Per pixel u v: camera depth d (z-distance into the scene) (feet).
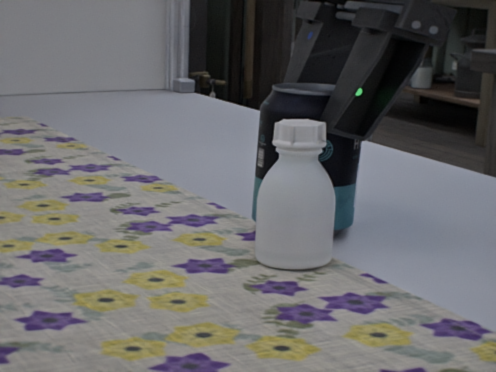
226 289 1.743
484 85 14.494
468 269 1.894
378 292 1.746
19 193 2.372
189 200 2.347
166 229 2.102
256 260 1.909
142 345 1.489
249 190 2.470
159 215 2.210
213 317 1.609
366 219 2.230
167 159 2.804
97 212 2.222
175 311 1.631
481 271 1.884
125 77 4.091
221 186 2.504
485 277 1.850
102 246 1.972
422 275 1.853
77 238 2.022
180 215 2.214
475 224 2.210
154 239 2.028
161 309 1.639
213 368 1.413
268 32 10.786
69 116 3.463
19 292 1.700
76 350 1.463
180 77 4.136
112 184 2.484
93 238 2.025
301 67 2.142
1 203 2.277
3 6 3.805
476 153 14.215
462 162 13.579
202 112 3.613
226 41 11.795
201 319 1.599
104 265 1.856
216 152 2.916
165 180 2.541
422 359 1.462
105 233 2.062
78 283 1.754
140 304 1.659
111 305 1.651
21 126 3.238
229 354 1.464
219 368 1.414
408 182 2.597
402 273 1.862
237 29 11.307
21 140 3.009
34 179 2.516
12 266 1.836
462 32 18.027
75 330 1.539
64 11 3.909
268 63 10.891
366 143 3.108
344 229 2.146
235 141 3.088
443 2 15.121
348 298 1.712
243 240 2.037
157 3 4.059
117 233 2.064
